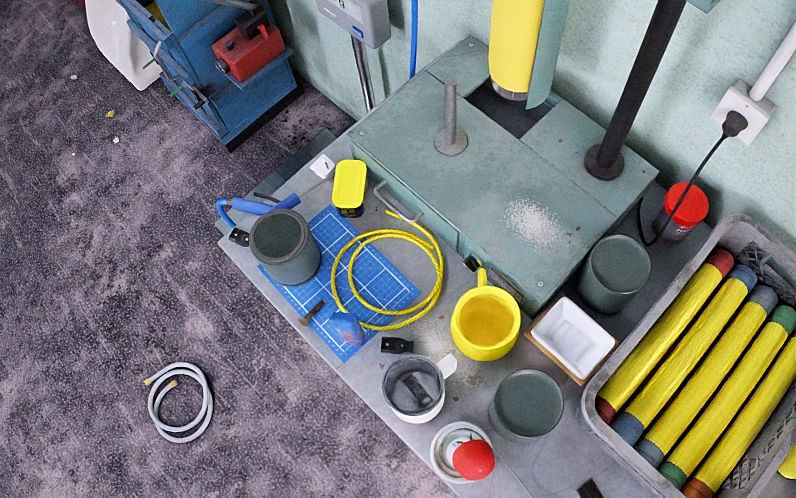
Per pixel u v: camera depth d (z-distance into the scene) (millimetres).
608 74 958
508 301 877
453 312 917
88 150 2169
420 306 970
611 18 856
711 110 830
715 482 781
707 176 941
